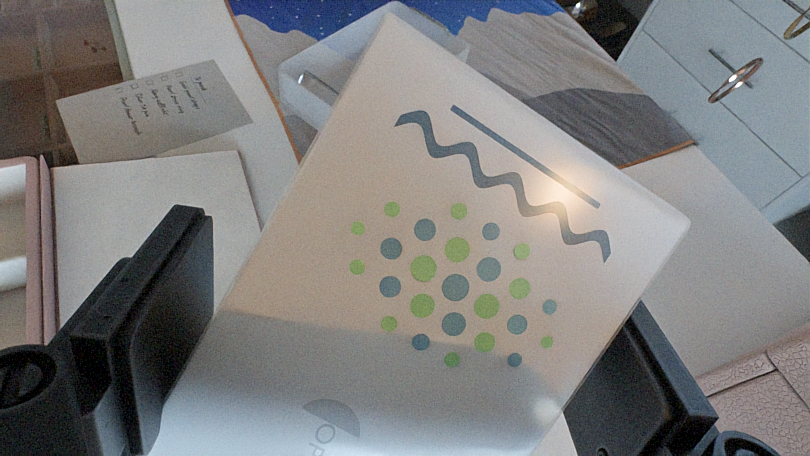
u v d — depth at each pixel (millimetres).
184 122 379
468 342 89
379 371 89
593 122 442
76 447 56
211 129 379
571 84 469
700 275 363
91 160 348
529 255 87
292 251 85
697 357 325
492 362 90
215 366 87
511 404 92
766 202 1430
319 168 83
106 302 72
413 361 89
